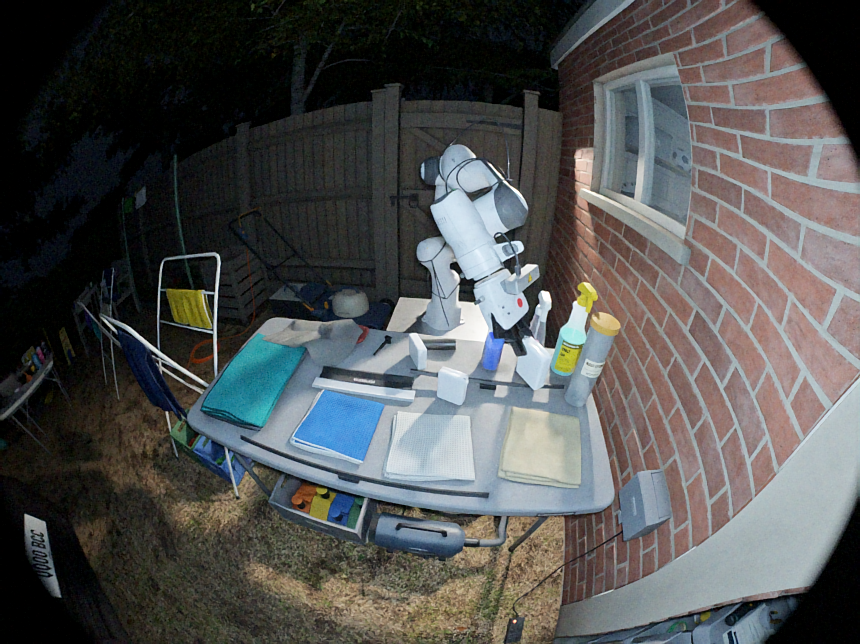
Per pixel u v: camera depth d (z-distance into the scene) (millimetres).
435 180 902
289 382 843
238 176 2144
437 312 1270
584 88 1075
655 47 239
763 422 184
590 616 447
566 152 1645
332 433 693
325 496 1179
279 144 2052
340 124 1895
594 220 1275
